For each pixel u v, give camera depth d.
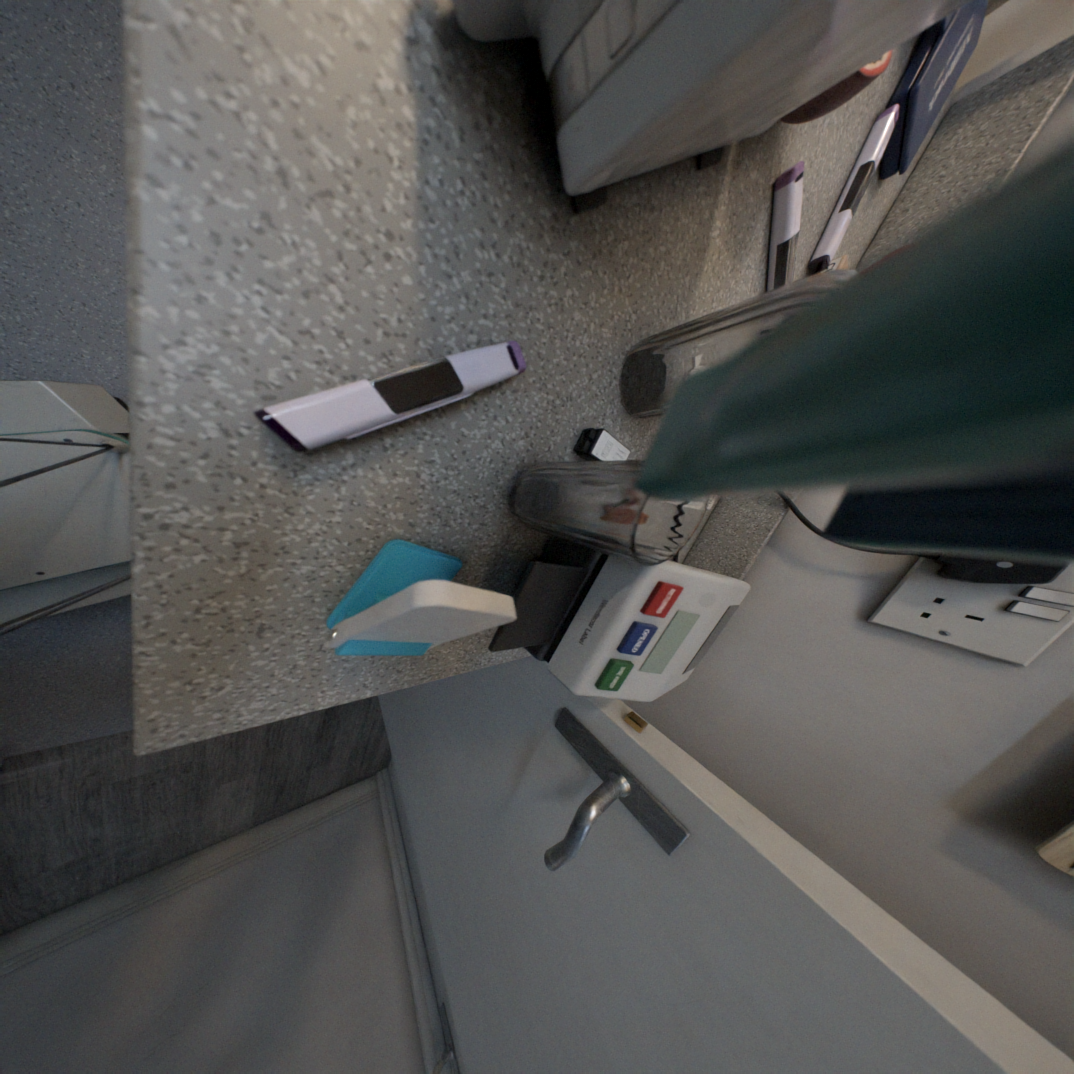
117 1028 0.761
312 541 0.126
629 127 0.089
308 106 0.078
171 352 0.083
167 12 0.063
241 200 0.079
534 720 0.370
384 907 1.082
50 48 0.398
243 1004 0.833
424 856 0.605
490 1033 0.380
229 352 0.089
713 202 0.170
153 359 0.082
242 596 0.120
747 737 0.352
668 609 0.152
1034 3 0.264
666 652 0.166
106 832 0.890
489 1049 0.379
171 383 0.085
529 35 0.095
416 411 0.118
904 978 0.140
